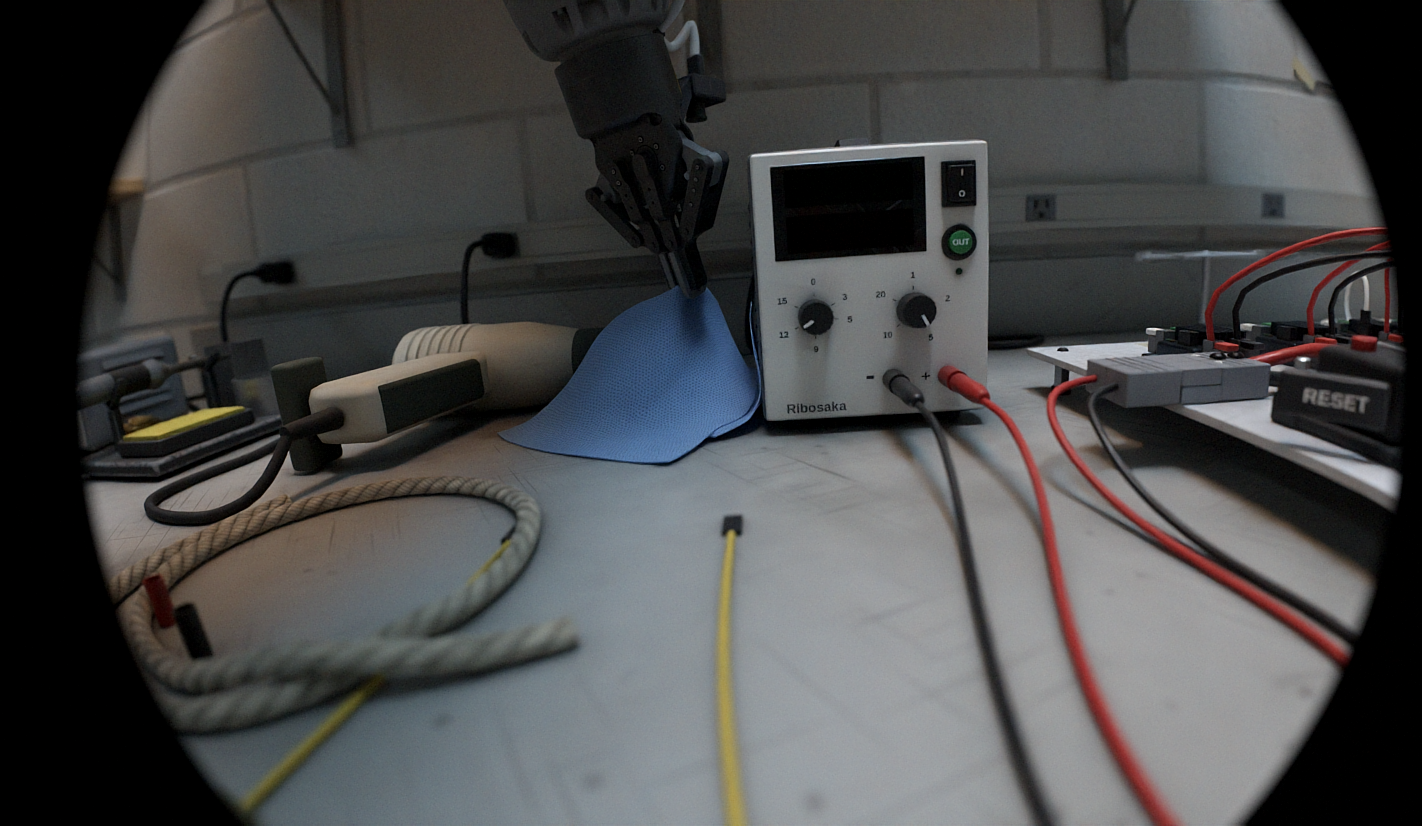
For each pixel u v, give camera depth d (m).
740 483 0.277
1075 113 0.614
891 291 0.324
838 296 0.326
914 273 0.321
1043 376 0.452
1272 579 0.158
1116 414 0.339
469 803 0.109
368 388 0.322
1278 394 0.182
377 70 0.634
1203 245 0.640
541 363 0.431
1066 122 0.617
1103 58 0.599
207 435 0.375
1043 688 0.131
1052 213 0.608
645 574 0.200
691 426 0.367
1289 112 0.594
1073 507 0.224
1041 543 0.199
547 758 0.122
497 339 0.434
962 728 0.122
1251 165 0.613
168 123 0.652
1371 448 0.159
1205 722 0.111
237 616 0.178
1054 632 0.151
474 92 0.637
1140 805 0.095
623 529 0.237
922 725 0.124
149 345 0.473
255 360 0.489
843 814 0.104
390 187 0.665
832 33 0.609
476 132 0.647
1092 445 0.290
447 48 0.626
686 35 0.409
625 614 0.177
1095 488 0.216
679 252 0.410
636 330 0.405
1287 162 0.609
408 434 0.415
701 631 0.166
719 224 0.627
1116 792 0.099
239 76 0.637
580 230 0.635
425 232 0.675
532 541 0.215
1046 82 0.609
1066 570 0.180
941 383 0.331
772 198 0.315
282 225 0.680
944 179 0.307
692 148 0.361
